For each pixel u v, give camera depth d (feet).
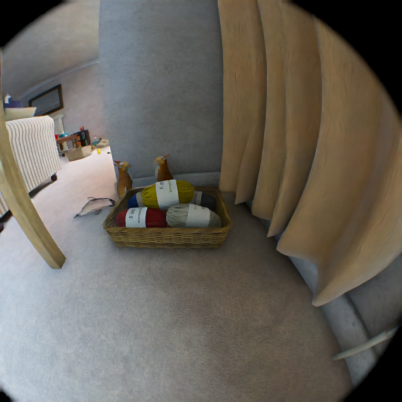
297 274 0.963
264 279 0.988
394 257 0.193
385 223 0.194
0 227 1.556
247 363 0.540
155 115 1.638
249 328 0.715
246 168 1.222
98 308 0.856
